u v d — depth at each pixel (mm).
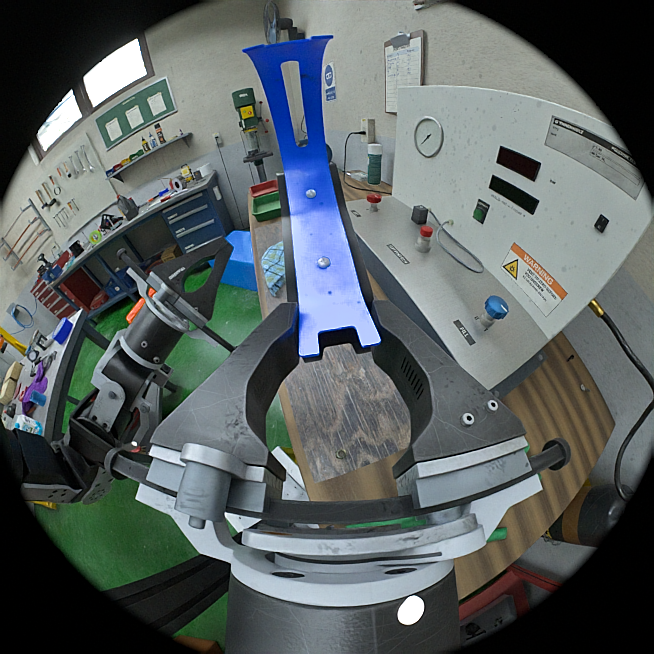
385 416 280
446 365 69
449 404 57
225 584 117
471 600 278
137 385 157
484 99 159
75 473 107
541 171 155
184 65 702
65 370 416
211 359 1358
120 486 786
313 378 325
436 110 257
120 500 724
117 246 1794
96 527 528
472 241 356
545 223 189
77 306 1476
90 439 116
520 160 175
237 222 2349
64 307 1474
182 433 51
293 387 319
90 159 879
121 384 144
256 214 627
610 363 189
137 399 157
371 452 253
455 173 314
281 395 315
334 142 1112
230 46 713
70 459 113
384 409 287
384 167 787
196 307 192
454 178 323
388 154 713
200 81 914
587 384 232
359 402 297
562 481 156
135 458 640
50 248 1164
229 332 1482
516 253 265
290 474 548
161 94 834
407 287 328
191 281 1923
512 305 288
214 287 200
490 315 247
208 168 1592
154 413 956
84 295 1690
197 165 1613
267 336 86
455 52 187
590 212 112
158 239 2039
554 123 91
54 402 325
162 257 1749
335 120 950
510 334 258
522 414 244
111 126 787
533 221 209
